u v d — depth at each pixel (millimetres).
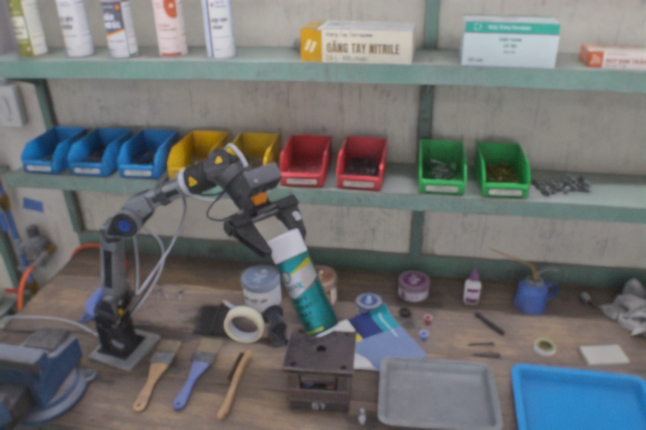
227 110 1462
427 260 1580
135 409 1170
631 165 1352
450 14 1251
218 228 1656
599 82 1051
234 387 1212
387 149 1442
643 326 1318
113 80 1473
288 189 1285
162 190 1084
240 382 1251
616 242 1462
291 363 1132
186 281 1607
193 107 1474
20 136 1641
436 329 1397
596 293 1509
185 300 1527
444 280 1584
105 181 1361
